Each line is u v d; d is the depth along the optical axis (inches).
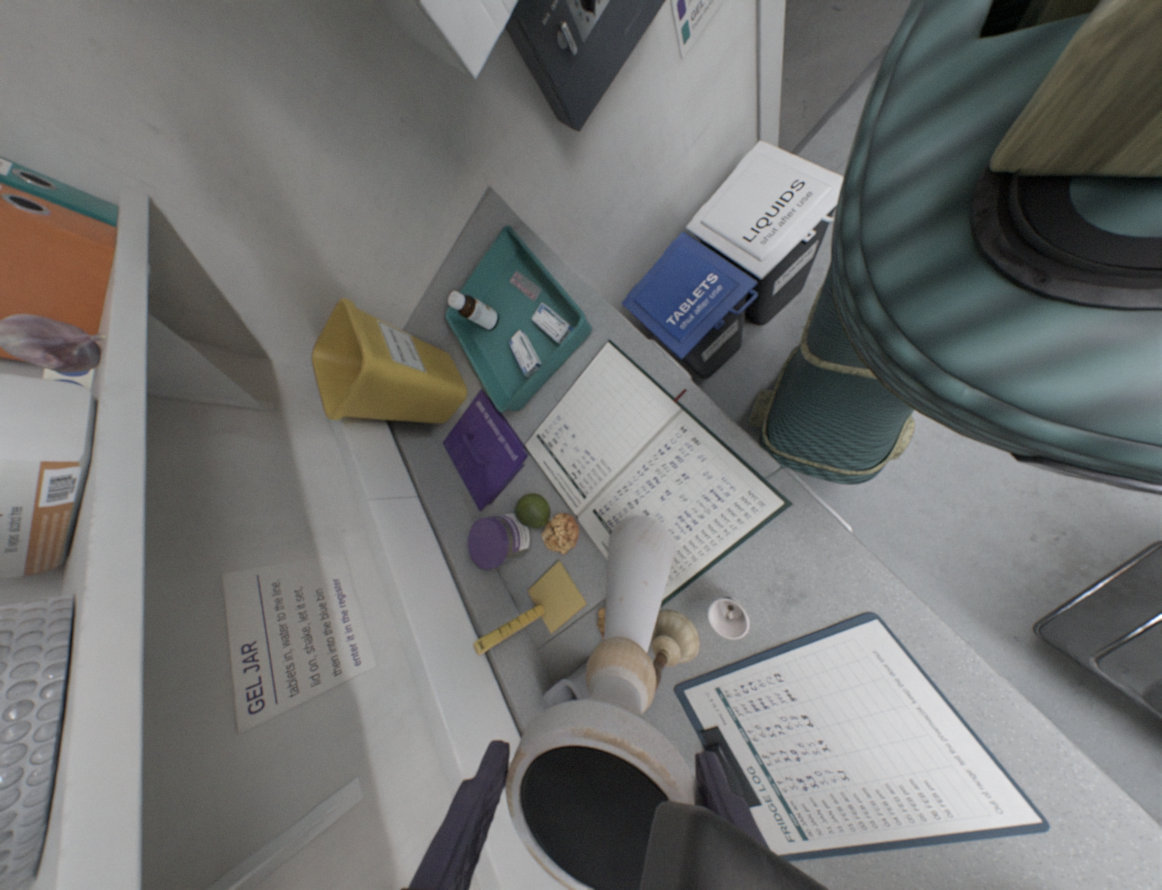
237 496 19.17
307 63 17.98
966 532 38.25
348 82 19.26
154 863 10.47
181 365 19.70
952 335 7.09
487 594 25.60
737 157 40.44
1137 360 5.80
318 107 19.32
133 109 16.15
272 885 11.59
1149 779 30.78
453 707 17.85
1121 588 31.18
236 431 21.74
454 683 18.72
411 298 30.73
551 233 33.88
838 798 15.35
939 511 39.55
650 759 5.43
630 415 22.34
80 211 15.24
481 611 24.18
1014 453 7.65
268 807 12.64
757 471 18.46
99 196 17.41
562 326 25.59
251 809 12.35
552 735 5.84
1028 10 8.15
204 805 11.75
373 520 22.51
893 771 14.49
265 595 16.85
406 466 29.90
